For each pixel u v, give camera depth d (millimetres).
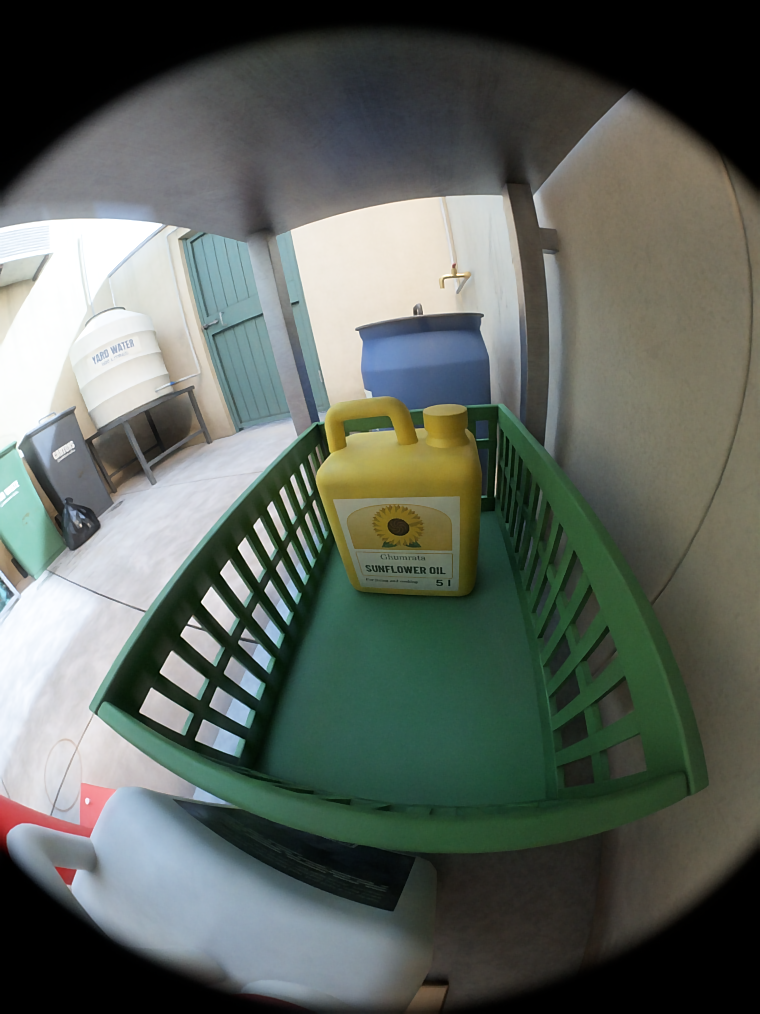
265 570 323
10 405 916
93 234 965
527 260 280
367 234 1356
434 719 259
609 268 175
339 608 410
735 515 101
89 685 500
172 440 2703
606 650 280
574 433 387
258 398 2381
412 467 279
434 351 606
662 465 187
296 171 162
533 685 264
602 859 102
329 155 142
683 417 147
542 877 93
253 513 298
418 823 62
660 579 192
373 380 715
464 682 288
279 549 353
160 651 161
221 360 2174
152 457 2633
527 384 404
